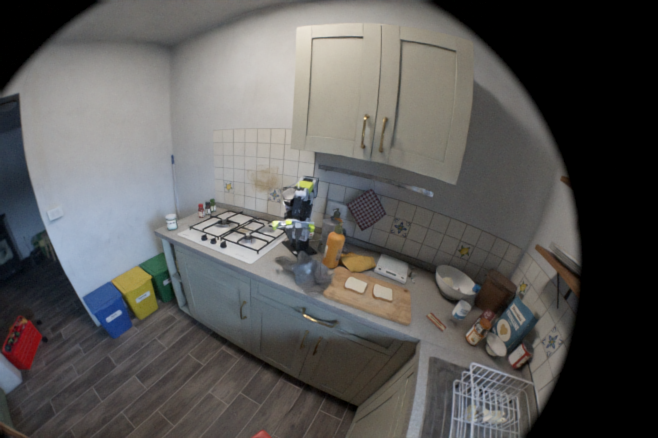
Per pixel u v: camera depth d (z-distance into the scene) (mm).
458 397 413
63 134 869
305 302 904
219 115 1292
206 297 1388
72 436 742
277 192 1361
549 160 335
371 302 780
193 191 1815
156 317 1798
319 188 1192
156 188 1746
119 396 1111
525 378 351
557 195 340
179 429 1006
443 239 903
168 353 1493
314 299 828
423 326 680
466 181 710
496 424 257
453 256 901
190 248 1150
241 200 1557
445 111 461
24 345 1050
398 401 590
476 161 632
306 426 1075
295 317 986
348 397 1077
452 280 875
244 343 1400
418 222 953
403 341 707
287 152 1183
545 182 398
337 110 687
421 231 963
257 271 967
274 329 1139
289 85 957
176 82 1300
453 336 620
